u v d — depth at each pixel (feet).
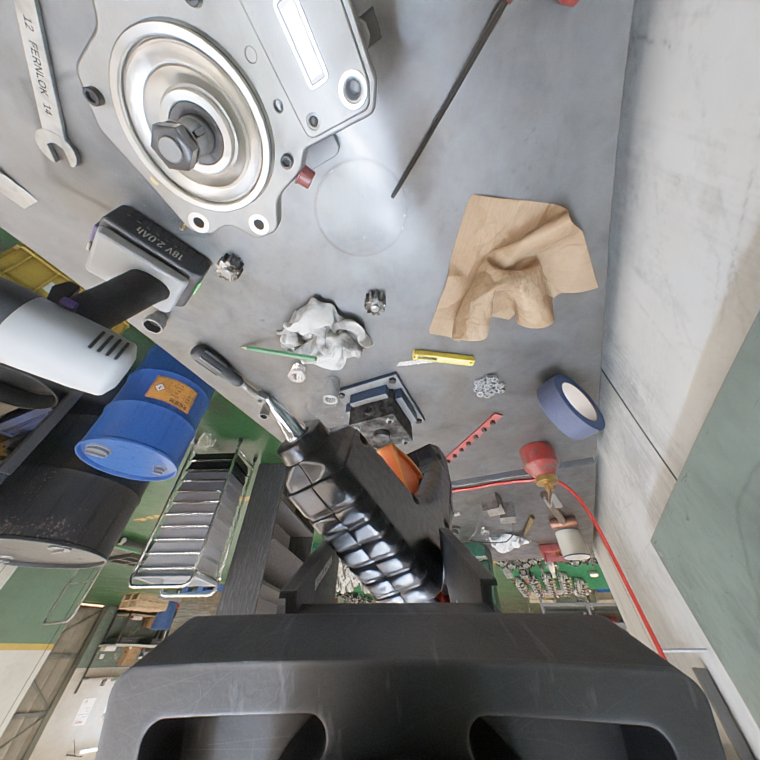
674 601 2.278
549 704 0.178
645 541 2.424
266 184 0.832
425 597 0.436
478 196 1.250
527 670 0.182
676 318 1.216
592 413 1.893
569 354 1.863
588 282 1.420
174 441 4.808
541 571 13.730
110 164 1.219
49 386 5.336
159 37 0.643
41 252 1.490
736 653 1.544
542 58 0.984
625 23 0.940
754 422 0.938
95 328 1.019
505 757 0.193
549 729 0.210
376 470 0.458
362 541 0.418
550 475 2.414
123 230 1.244
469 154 1.158
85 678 27.086
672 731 0.174
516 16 0.928
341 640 0.207
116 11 0.636
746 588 1.270
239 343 1.869
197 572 5.970
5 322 0.885
